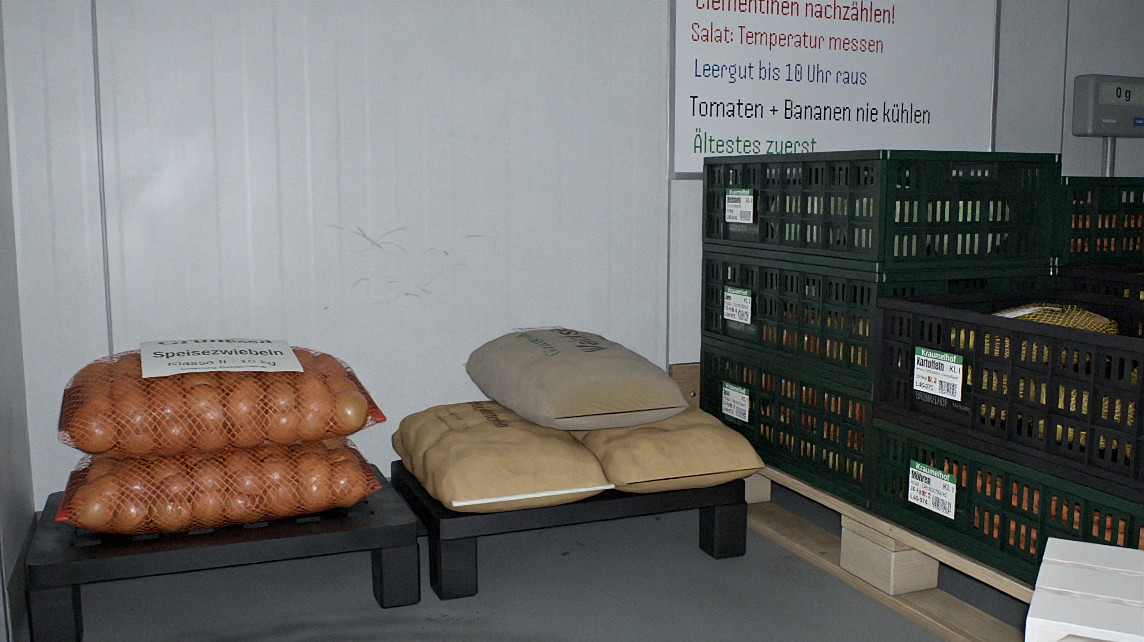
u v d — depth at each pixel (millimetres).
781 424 2015
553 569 1900
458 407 1969
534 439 1796
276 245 1988
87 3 1815
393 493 1877
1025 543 1439
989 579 1495
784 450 2009
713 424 1931
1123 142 2757
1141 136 2629
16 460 1702
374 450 2109
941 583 1822
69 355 1877
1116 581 1032
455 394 2157
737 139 2320
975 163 2008
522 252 2172
